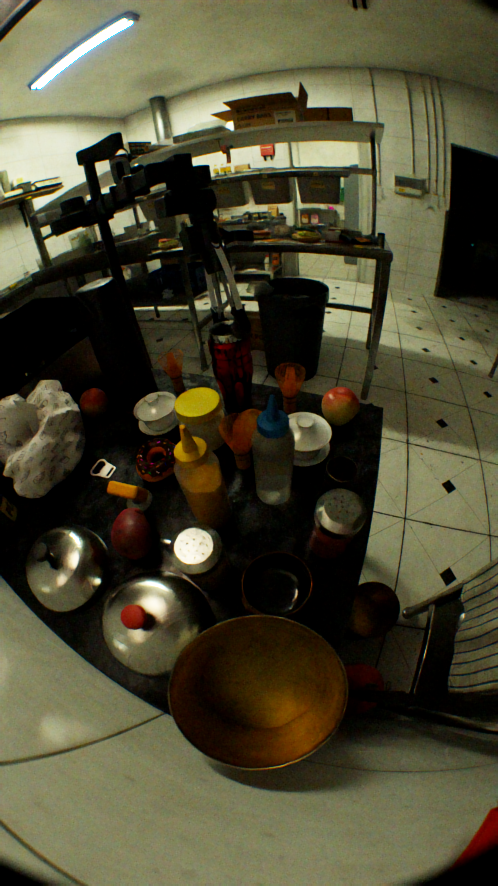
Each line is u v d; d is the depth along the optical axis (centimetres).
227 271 44.3
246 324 48.1
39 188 177.8
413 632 67.9
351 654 68.1
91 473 56.3
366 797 8.2
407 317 234.1
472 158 259.3
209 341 53.4
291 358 159.0
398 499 107.4
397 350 191.0
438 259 245.4
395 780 10.7
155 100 185.5
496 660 17.4
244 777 12.5
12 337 50.6
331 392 55.8
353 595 34.0
